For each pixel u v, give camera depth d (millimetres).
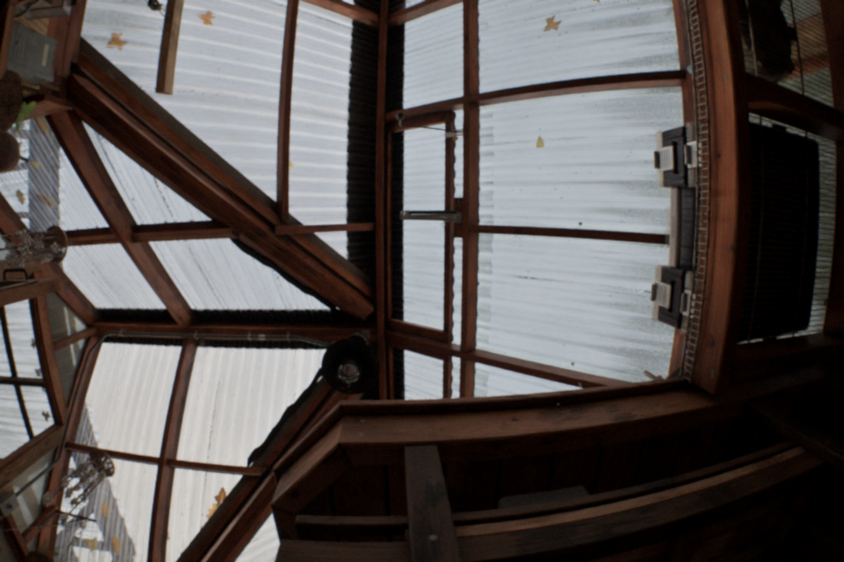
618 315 1576
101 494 1684
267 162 1768
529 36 1640
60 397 1706
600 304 1622
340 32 1970
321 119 1979
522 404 624
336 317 2464
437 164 2078
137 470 1820
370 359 1839
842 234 637
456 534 378
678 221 776
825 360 608
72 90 967
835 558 610
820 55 669
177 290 2078
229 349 2342
